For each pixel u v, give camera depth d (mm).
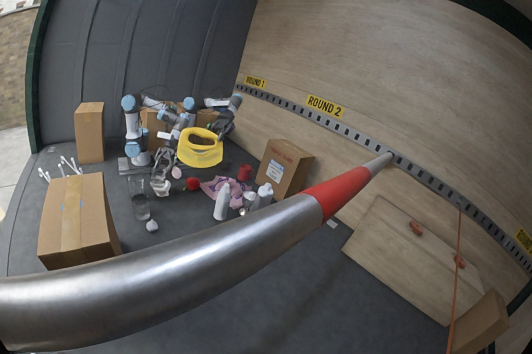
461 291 420
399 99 831
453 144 647
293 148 1149
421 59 673
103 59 842
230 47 1523
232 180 1110
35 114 547
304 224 143
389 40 769
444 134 679
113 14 699
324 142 1218
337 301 619
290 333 466
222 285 84
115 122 1145
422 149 786
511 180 368
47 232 180
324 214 167
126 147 772
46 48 437
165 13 964
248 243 103
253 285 615
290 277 692
